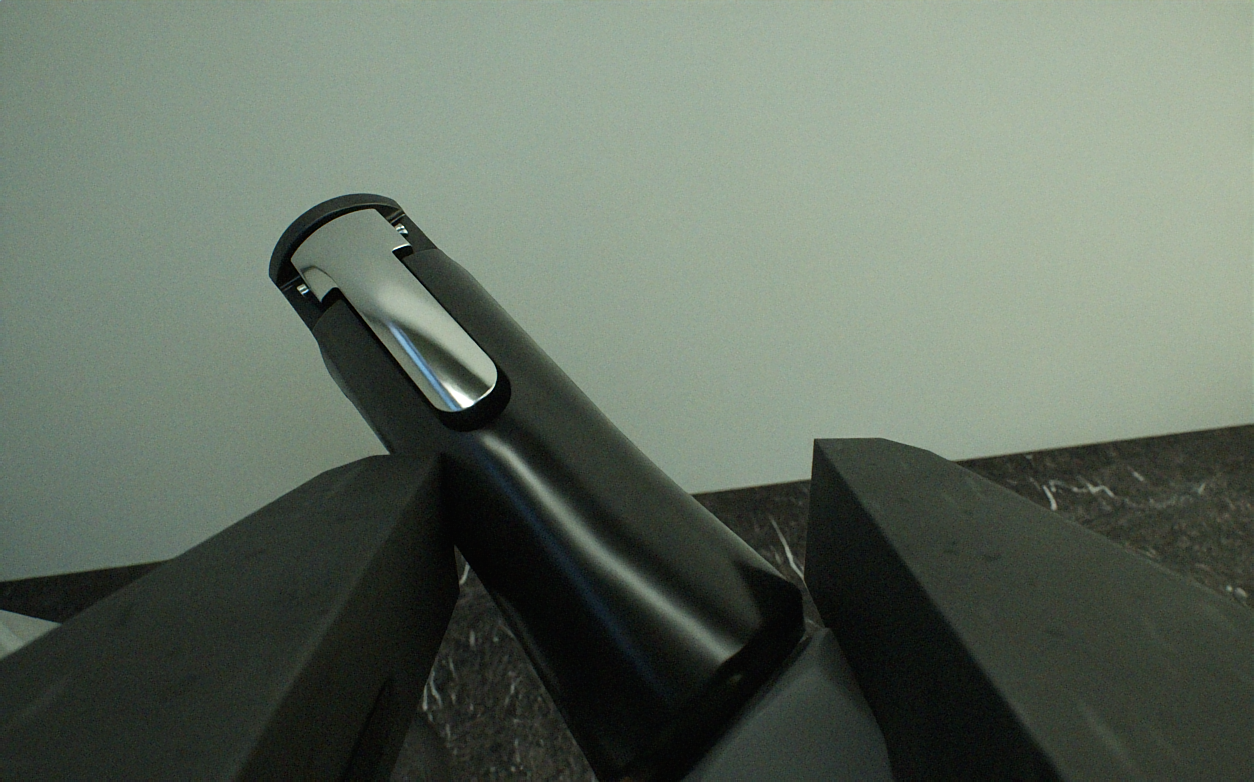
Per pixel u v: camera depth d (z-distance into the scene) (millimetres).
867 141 317
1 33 255
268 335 370
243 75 273
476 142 301
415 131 295
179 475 448
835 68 291
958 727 54
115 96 275
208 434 422
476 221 330
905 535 68
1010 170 334
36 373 375
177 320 358
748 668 75
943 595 59
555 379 102
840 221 347
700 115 301
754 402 443
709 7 269
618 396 428
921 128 314
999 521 71
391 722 70
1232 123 326
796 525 483
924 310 397
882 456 87
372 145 298
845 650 82
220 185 306
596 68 283
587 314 378
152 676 52
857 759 69
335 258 107
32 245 319
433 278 108
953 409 466
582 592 80
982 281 385
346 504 78
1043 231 363
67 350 366
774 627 78
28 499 453
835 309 391
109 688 51
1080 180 342
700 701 72
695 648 74
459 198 320
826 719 71
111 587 506
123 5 252
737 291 375
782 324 396
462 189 317
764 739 71
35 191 301
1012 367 440
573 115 296
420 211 323
